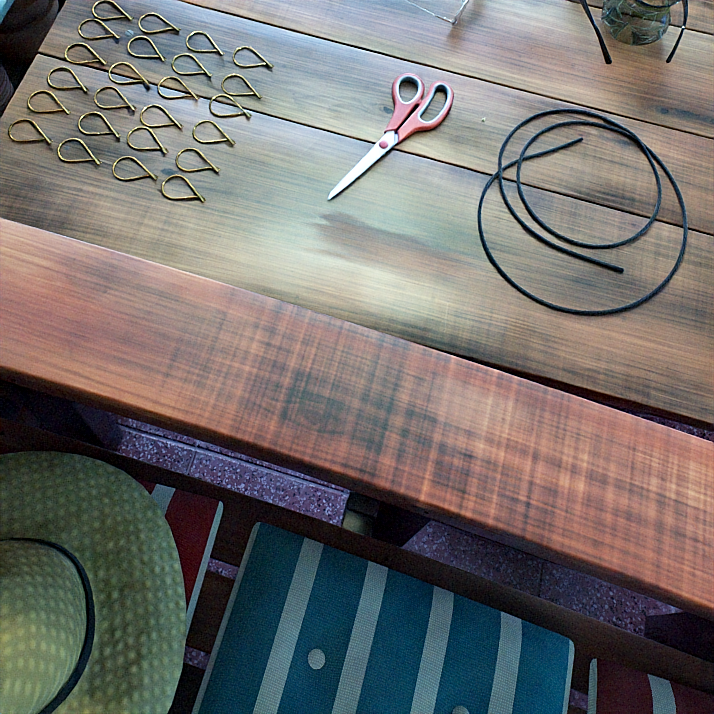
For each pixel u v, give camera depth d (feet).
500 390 2.539
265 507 3.747
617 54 3.776
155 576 3.458
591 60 3.752
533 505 2.399
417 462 2.430
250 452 3.461
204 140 3.442
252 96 3.555
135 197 3.305
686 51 3.805
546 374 3.077
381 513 4.122
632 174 3.491
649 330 3.182
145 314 2.581
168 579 3.463
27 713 3.078
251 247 3.235
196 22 3.718
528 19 3.840
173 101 3.520
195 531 3.578
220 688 3.339
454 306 3.174
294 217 3.305
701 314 3.226
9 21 4.249
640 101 3.664
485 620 3.502
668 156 3.542
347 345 2.572
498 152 3.500
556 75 3.703
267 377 2.514
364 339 2.584
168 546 3.520
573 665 3.559
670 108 3.656
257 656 3.378
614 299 3.230
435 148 3.490
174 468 5.153
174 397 2.472
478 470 2.431
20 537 3.484
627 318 3.198
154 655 3.339
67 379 2.480
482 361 3.089
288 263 3.213
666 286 3.269
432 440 2.460
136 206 3.287
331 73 3.635
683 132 3.602
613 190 3.450
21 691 3.030
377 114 3.551
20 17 4.257
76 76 3.534
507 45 3.764
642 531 2.390
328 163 3.427
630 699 3.411
